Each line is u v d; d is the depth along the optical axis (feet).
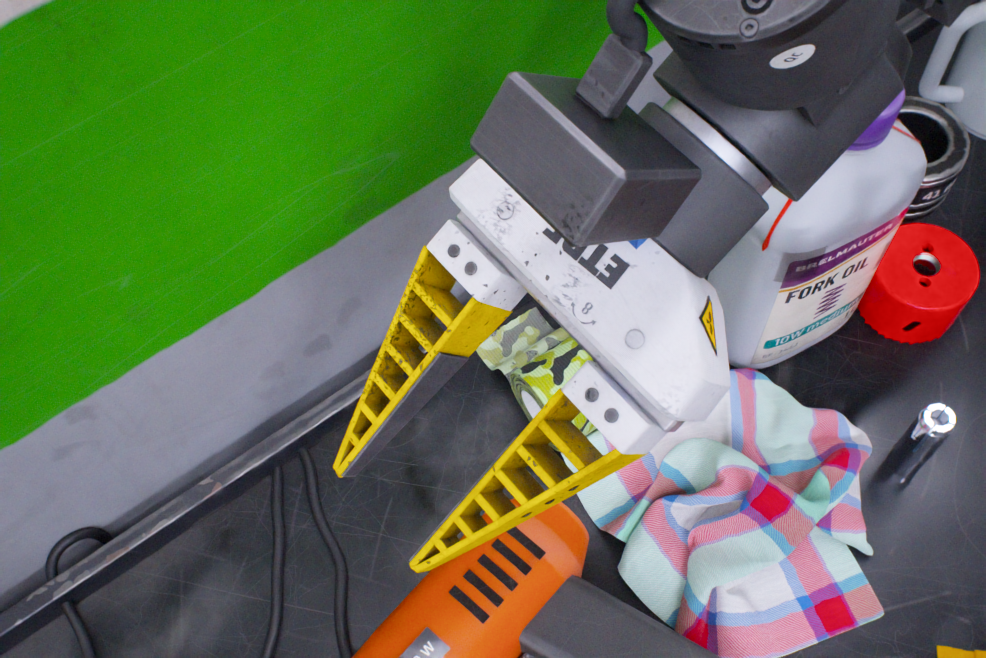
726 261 1.896
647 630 1.741
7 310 1.457
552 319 2.216
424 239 2.003
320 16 1.421
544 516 1.806
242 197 1.590
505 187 1.053
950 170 2.069
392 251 1.963
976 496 1.983
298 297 1.880
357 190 1.758
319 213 1.739
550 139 0.802
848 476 1.925
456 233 1.101
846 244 1.761
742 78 0.822
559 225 0.808
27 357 1.552
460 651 1.685
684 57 0.837
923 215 2.181
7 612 1.898
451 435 2.100
